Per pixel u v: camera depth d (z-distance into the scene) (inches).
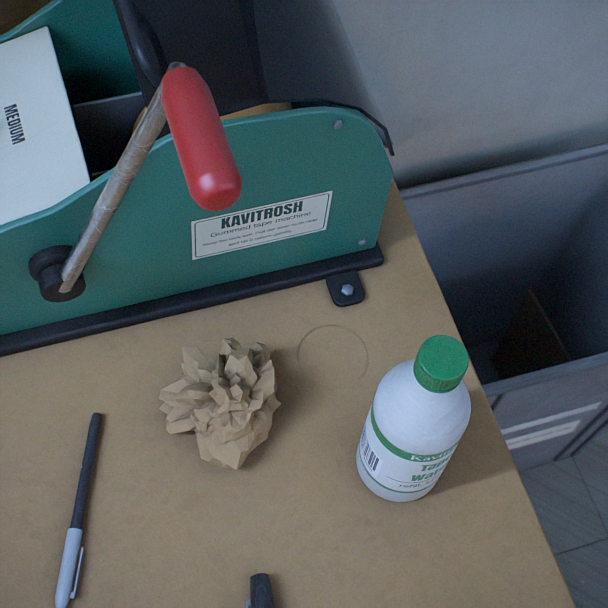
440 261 62.22
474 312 69.56
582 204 61.86
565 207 61.52
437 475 30.90
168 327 34.44
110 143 34.01
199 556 30.99
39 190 29.01
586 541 68.24
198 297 34.53
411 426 27.82
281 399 33.56
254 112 31.66
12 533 30.87
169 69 23.79
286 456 32.67
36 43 31.09
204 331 34.48
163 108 24.46
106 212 27.31
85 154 34.10
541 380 50.67
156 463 32.22
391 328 35.11
